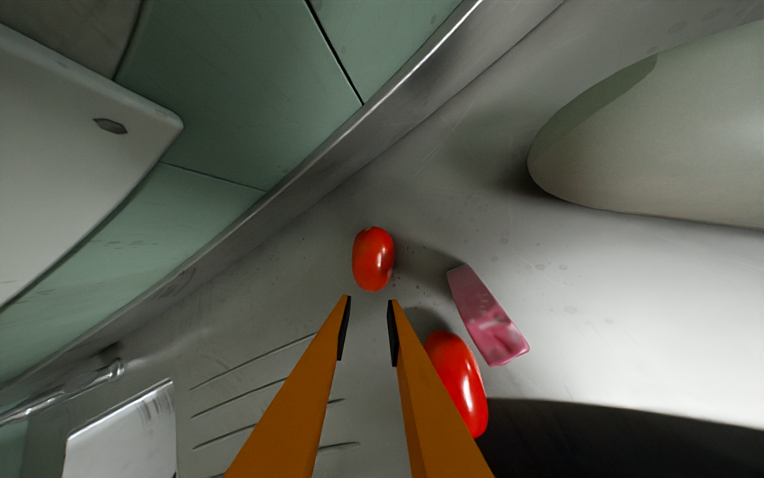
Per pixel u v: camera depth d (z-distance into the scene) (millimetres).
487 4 144
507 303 186
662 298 155
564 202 171
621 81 115
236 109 136
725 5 154
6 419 438
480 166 195
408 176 225
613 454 167
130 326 458
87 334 408
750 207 115
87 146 121
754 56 99
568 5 177
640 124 107
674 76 105
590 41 171
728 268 148
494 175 190
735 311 147
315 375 61
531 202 179
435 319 212
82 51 102
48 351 431
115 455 604
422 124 219
